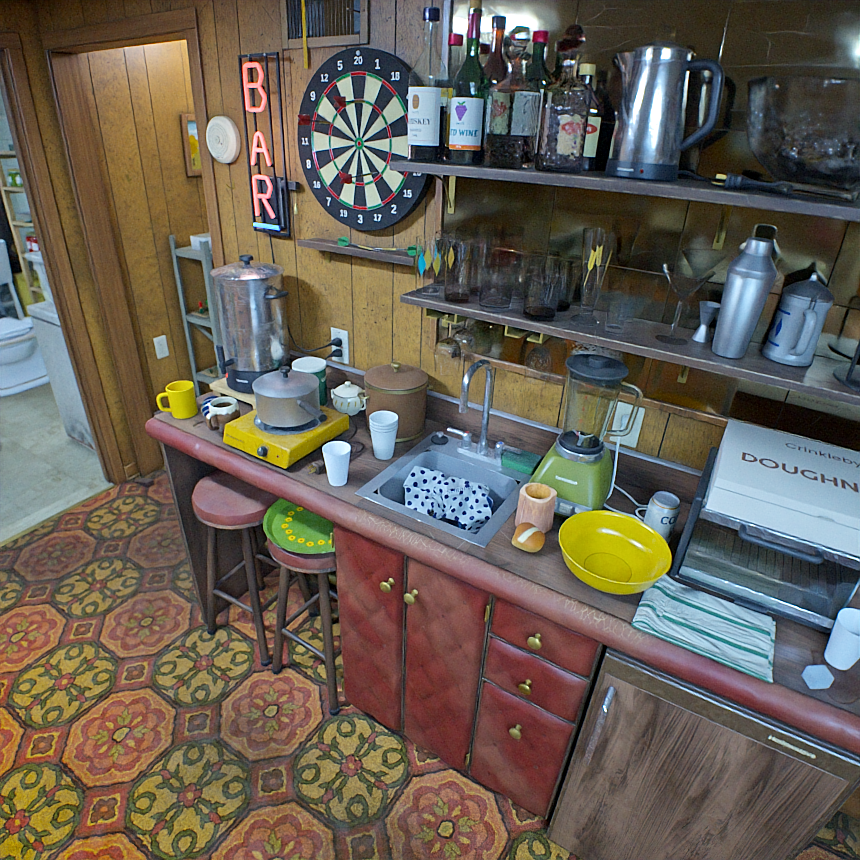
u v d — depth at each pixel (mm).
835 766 915
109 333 2598
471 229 1418
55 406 3671
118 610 2167
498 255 1408
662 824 1206
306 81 1496
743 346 1062
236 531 2134
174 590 2278
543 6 1121
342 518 1308
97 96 2263
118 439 2845
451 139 1130
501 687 1309
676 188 923
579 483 1288
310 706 1847
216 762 1660
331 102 1438
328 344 1777
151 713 1789
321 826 1516
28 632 2042
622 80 1001
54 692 1830
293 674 1955
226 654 2014
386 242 1576
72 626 2082
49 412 3593
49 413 3581
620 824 1283
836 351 1099
